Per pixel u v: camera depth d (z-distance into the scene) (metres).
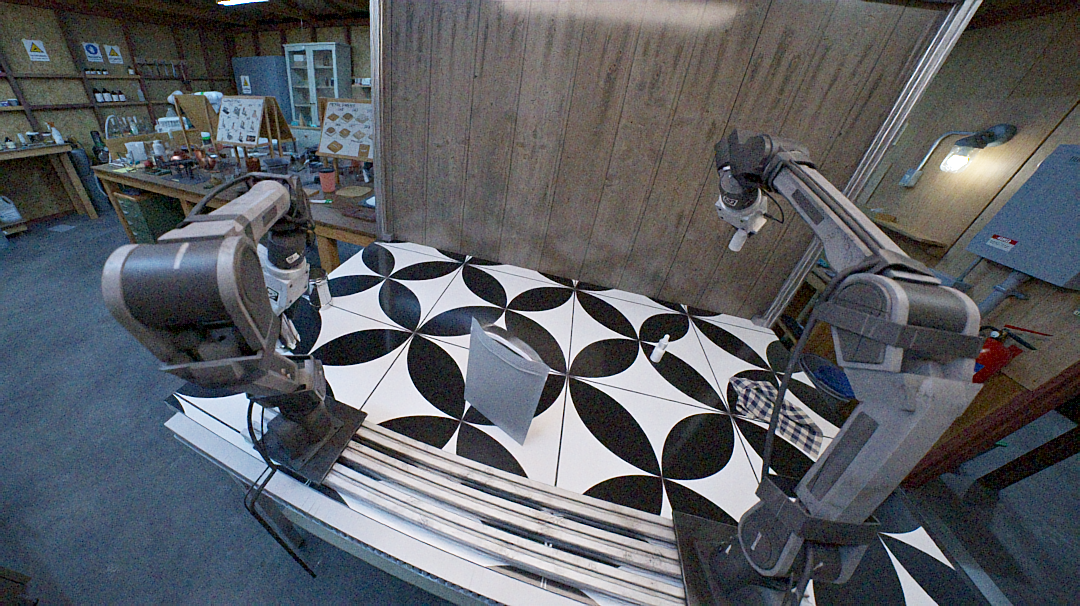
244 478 0.452
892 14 0.523
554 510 0.433
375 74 0.917
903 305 0.208
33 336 1.587
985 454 1.389
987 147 1.172
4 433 1.109
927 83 0.532
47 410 1.232
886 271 0.231
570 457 0.521
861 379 0.230
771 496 0.279
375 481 0.434
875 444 0.216
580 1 0.700
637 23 0.685
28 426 1.154
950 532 1.063
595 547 0.376
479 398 0.566
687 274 0.930
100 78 3.129
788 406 0.612
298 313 0.790
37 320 1.700
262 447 0.447
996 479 1.198
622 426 0.581
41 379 1.360
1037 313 0.935
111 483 1.037
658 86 0.734
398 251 1.131
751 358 0.767
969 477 1.277
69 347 1.562
